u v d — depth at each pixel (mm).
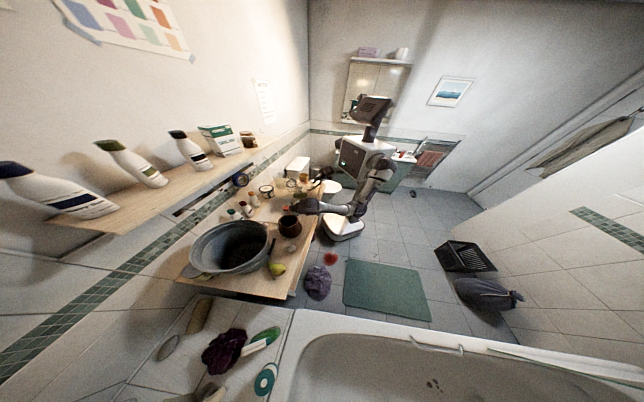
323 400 740
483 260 1360
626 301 735
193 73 525
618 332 737
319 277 1270
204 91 576
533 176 1843
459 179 2511
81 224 310
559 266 964
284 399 530
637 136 817
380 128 1994
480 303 1134
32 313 318
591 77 1365
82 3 299
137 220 333
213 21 551
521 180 1955
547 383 781
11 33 247
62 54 292
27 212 293
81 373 410
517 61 1348
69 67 302
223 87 652
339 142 955
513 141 1905
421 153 2127
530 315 1041
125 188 416
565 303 909
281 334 649
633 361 689
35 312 320
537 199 1162
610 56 1254
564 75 1378
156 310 573
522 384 826
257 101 896
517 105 1604
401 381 813
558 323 918
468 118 1766
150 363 558
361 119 668
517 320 1100
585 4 1080
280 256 734
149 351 582
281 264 701
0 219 270
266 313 705
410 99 1692
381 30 1309
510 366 861
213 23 553
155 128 456
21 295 301
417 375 834
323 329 689
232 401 505
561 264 958
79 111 324
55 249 333
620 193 818
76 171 337
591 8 1089
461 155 2157
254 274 656
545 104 1565
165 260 565
